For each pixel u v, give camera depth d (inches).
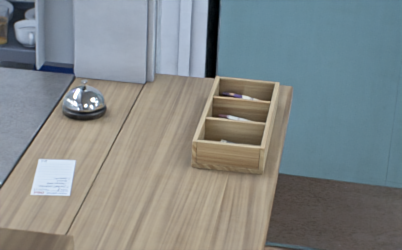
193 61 126.27
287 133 127.23
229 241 65.74
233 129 77.01
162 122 80.73
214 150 73.61
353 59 122.10
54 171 72.85
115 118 81.00
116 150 76.18
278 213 131.69
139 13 84.78
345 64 122.51
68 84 86.46
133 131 79.10
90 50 86.66
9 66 157.96
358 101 124.03
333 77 123.39
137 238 65.58
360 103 124.08
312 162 128.17
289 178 129.51
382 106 123.75
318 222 131.20
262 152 73.15
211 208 69.31
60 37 89.46
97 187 71.16
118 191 70.80
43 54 89.76
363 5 119.37
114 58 86.64
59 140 77.22
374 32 120.39
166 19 124.64
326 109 125.13
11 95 83.97
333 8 120.12
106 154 75.55
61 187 70.88
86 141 77.26
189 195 70.73
